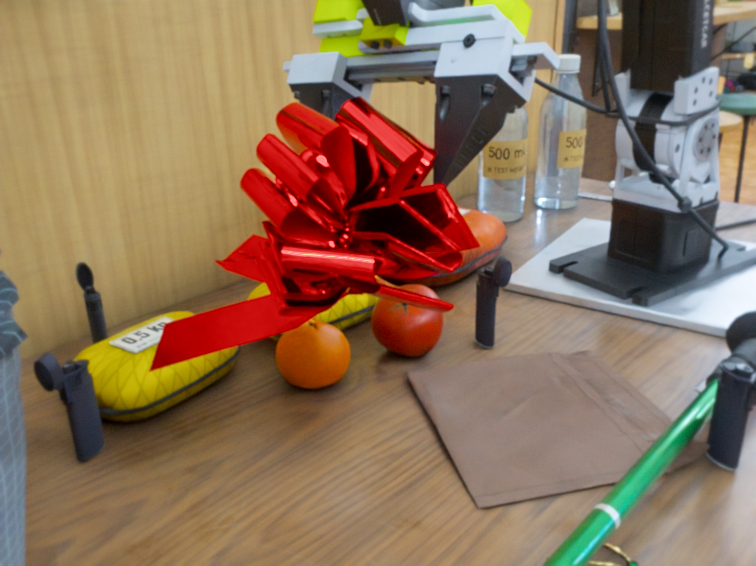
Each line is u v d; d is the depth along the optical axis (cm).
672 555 42.1
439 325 62.3
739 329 60.4
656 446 46.4
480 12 41.5
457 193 109.6
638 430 52.8
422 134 100.1
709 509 45.6
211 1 71.2
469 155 43.2
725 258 78.9
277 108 80.3
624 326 69.1
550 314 71.8
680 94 67.5
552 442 51.5
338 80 48.1
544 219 99.7
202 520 45.5
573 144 99.6
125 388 53.5
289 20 78.7
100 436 52.0
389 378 61.0
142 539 44.1
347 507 46.3
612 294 72.8
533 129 121.3
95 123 65.6
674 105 68.3
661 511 45.5
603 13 63.2
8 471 31.4
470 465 49.1
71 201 65.7
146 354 55.9
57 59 61.8
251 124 78.2
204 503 46.9
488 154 95.3
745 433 52.9
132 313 73.1
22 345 65.6
